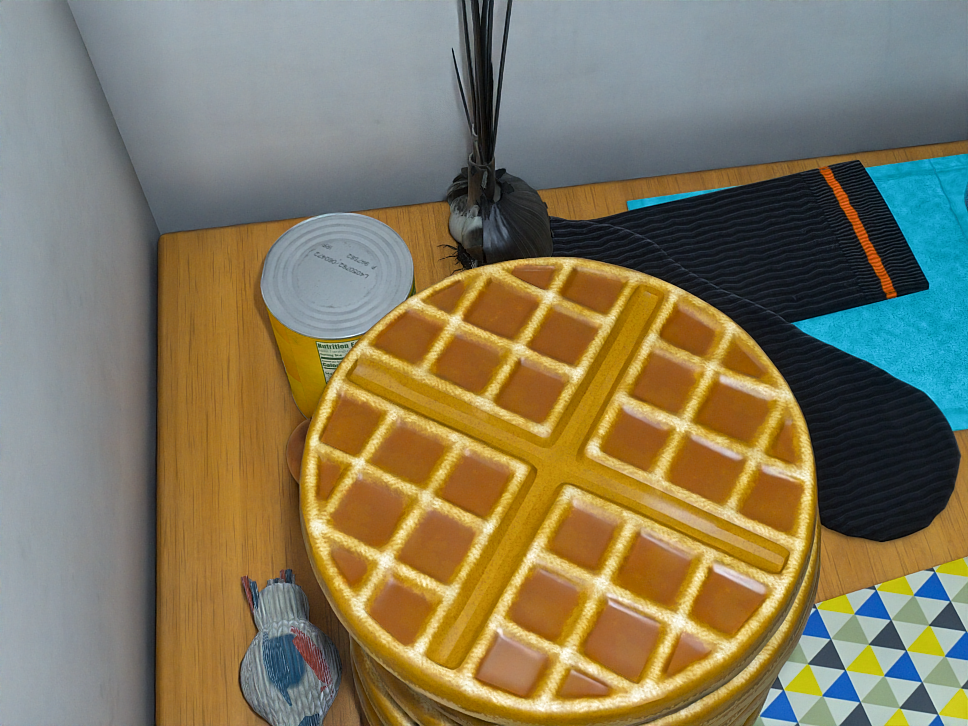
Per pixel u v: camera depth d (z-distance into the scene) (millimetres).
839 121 782
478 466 418
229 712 597
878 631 611
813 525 403
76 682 498
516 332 447
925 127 799
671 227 738
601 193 760
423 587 393
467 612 392
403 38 672
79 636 510
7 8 518
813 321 706
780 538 399
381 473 415
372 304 599
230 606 625
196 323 715
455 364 440
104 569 560
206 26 647
